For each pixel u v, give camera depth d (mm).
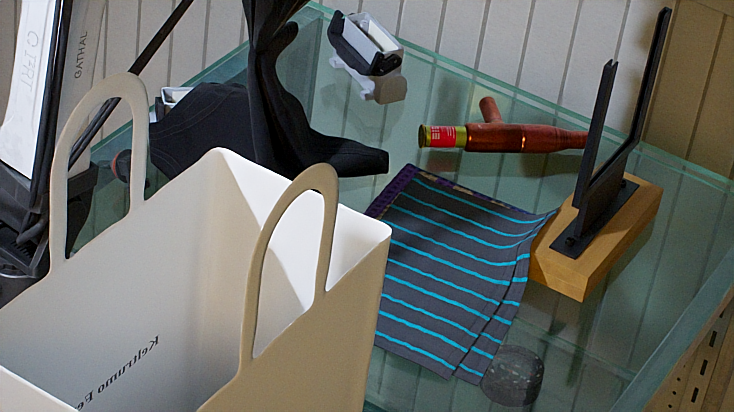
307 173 951
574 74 2199
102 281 1092
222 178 1172
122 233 1090
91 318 1099
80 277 1065
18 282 1360
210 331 1254
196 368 1274
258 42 1546
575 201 1524
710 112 2115
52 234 1015
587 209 1554
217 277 1222
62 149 986
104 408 1166
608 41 2148
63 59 1244
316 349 1073
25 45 1281
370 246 1127
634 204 1632
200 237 1194
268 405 1040
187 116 1625
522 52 2229
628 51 2139
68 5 1224
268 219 930
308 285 1174
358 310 1111
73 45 1279
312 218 1142
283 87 1659
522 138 1713
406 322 1481
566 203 1619
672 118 2149
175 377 1247
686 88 2118
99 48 2648
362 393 1181
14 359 1033
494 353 1474
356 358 1145
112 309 1119
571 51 2187
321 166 964
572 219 1600
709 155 2145
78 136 1330
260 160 1576
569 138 1726
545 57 2211
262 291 1202
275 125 1602
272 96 1579
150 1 2543
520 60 2236
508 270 1547
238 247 1194
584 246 1562
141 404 1215
